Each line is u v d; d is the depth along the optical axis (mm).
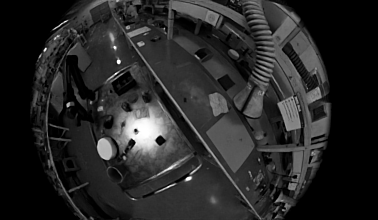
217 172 1128
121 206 638
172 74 603
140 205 756
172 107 1319
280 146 289
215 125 529
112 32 1993
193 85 597
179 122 1311
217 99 553
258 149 492
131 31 775
